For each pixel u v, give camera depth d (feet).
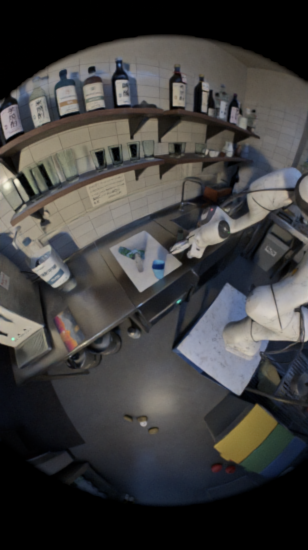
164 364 3.730
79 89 0.626
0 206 1.041
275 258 4.943
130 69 0.639
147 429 2.431
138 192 2.726
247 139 2.910
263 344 1.726
